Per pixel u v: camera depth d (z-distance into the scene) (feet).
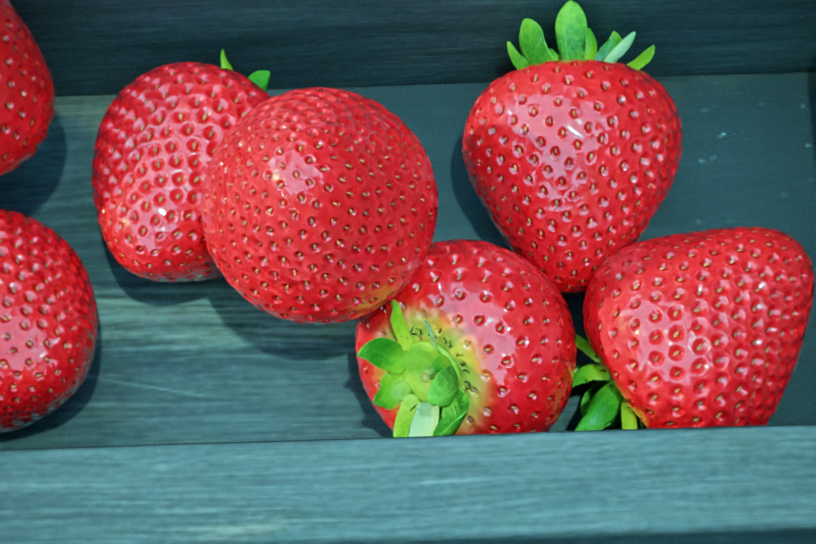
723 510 1.164
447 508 1.167
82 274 1.297
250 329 1.362
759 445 1.177
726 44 1.385
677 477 1.171
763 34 1.374
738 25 1.361
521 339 1.216
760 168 1.398
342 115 1.183
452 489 1.171
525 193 1.281
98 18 1.329
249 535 1.163
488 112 1.293
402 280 1.207
